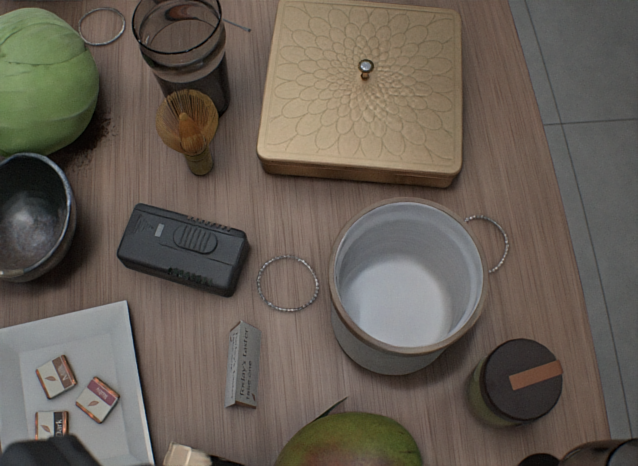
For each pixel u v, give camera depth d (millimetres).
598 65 1704
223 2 797
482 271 539
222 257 650
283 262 682
